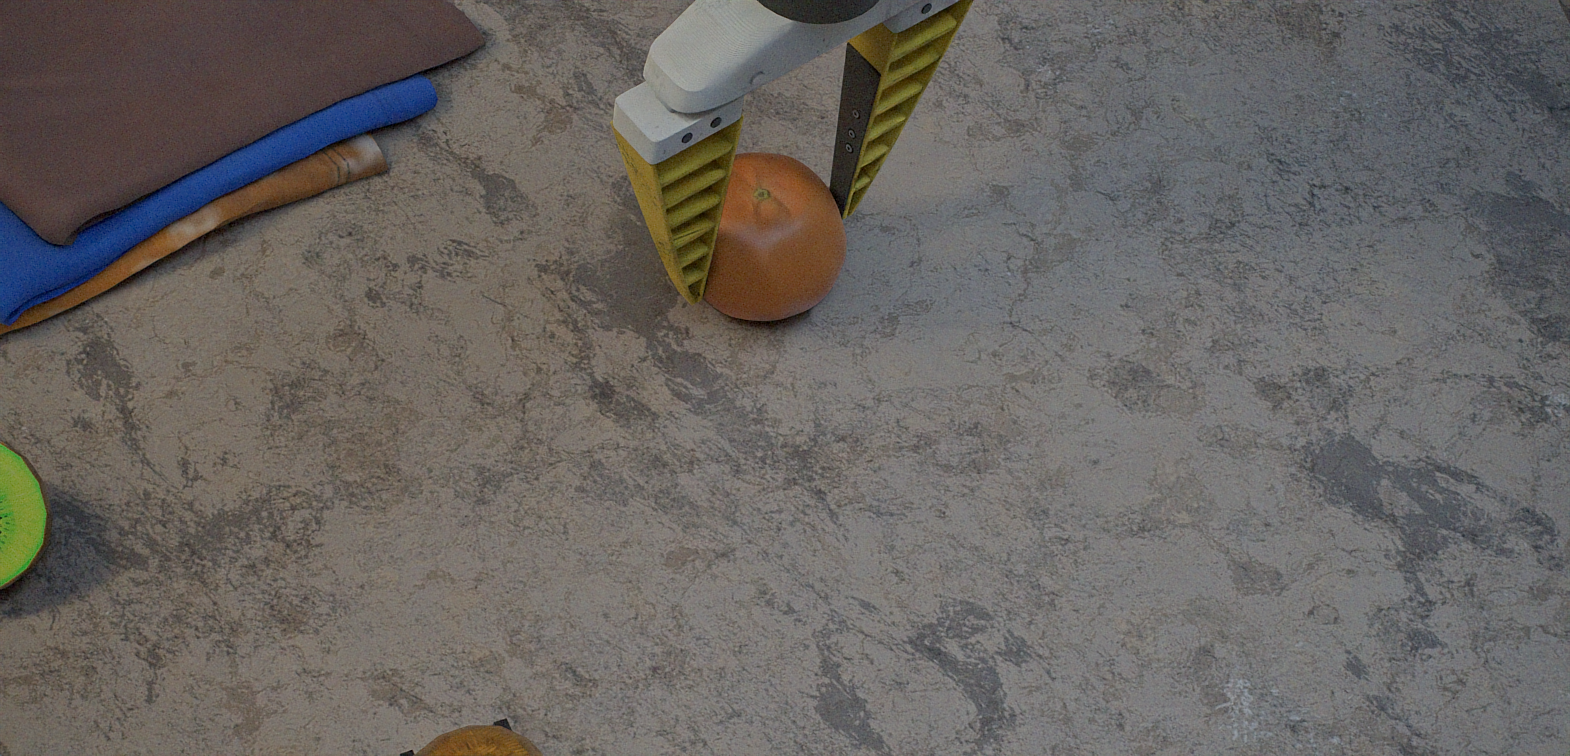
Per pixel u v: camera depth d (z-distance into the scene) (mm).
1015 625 1205
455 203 1311
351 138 1316
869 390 1264
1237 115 1349
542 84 1348
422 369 1264
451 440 1245
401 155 1324
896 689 1188
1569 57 1374
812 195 1256
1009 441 1252
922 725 1180
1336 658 1201
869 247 1304
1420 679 1197
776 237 1243
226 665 1186
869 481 1240
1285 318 1290
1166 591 1216
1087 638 1203
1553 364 1281
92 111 1290
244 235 1298
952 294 1292
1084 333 1283
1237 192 1326
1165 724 1183
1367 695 1193
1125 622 1208
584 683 1186
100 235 1269
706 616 1204
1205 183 1328
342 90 1311
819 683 1189
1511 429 1263
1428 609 1215
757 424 1254
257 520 1222
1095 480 1243
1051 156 1334
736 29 1131
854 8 1131
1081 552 1225
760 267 1243
